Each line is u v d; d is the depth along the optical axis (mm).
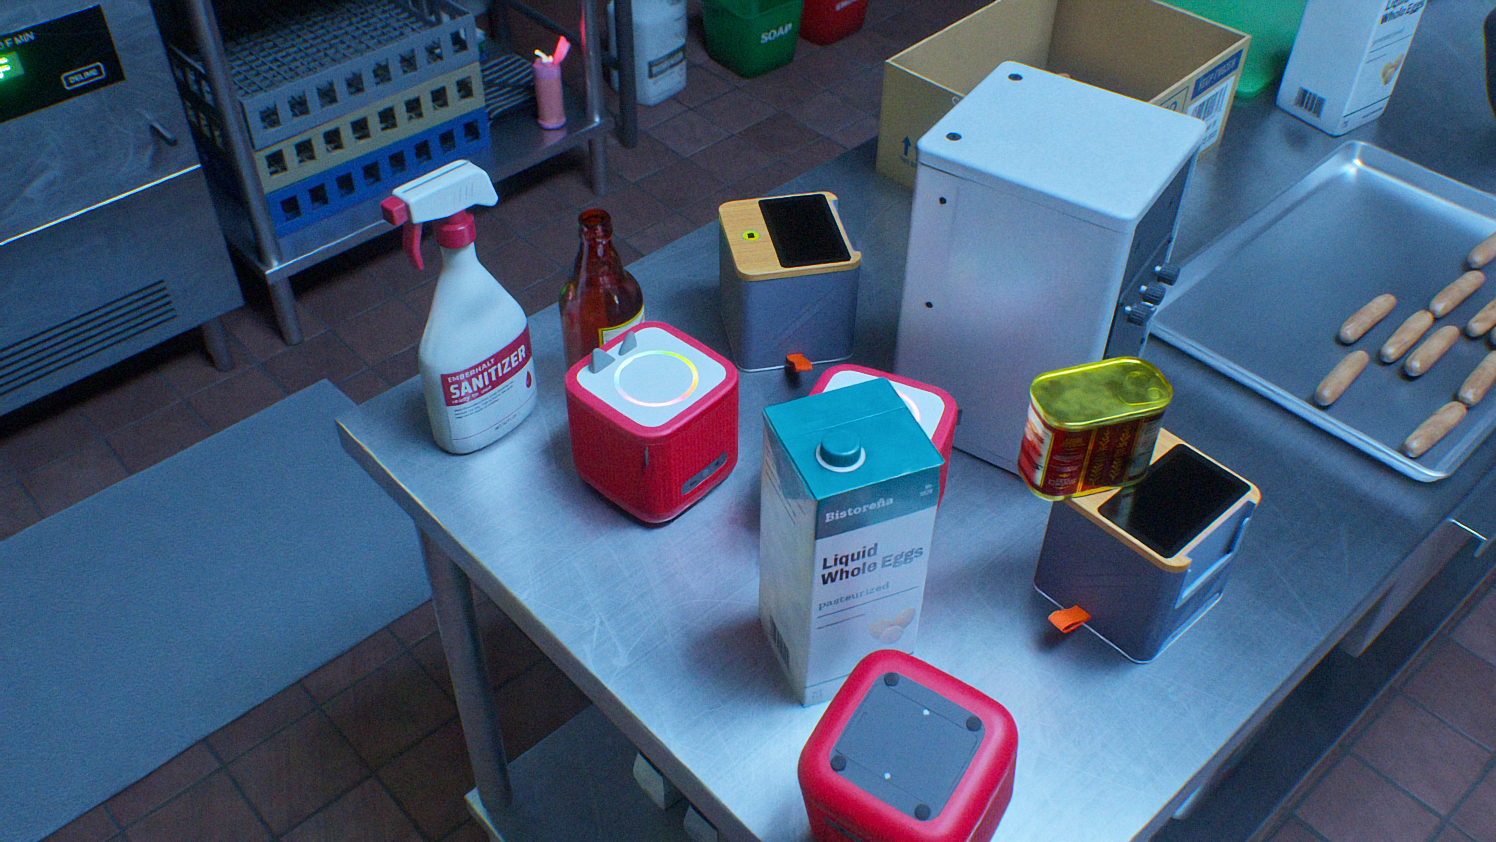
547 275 2867
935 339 1153
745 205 1287
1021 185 1011
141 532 2325
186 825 1931
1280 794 1686
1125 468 1005
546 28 3254
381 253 2920
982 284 1088
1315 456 1214
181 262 2393
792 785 968
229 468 2438
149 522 2342
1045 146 1043
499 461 1203
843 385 1110
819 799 848
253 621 2188
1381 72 1571
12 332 2244
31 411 2550
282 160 2818
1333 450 1220
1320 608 1088
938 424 1077
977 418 1179
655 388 1106
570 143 2903
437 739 2037
